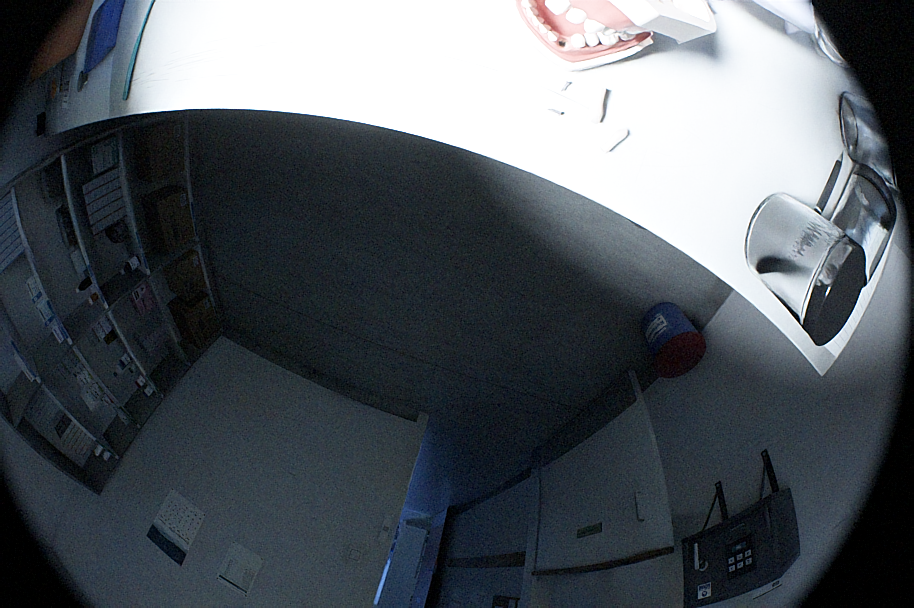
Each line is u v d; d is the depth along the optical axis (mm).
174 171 1022
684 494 734
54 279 479
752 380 640
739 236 130
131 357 1023
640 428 1081
